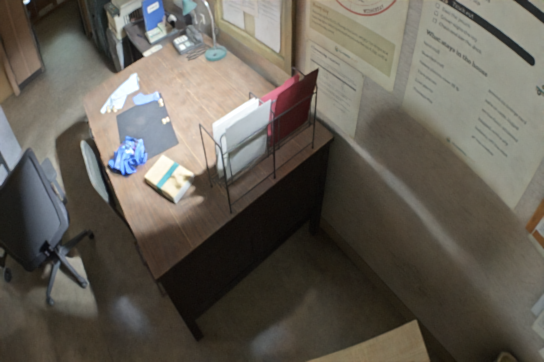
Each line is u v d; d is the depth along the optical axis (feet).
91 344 5.839
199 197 4.852
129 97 6.458
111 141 5.664
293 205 6.019
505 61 2.533
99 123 6.015
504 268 3.561
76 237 6.987
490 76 2.786
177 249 4.342
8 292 6.276
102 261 7.063
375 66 4.225
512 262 3.398
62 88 11.881
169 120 5.901
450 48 3.095
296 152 5.345
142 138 5.648
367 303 6.478
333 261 7.084
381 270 6.294
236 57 7.343
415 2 3.201
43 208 4.911
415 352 3.520
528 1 1.966
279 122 4.413
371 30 3.971
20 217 4.346
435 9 3.013
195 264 4.743
